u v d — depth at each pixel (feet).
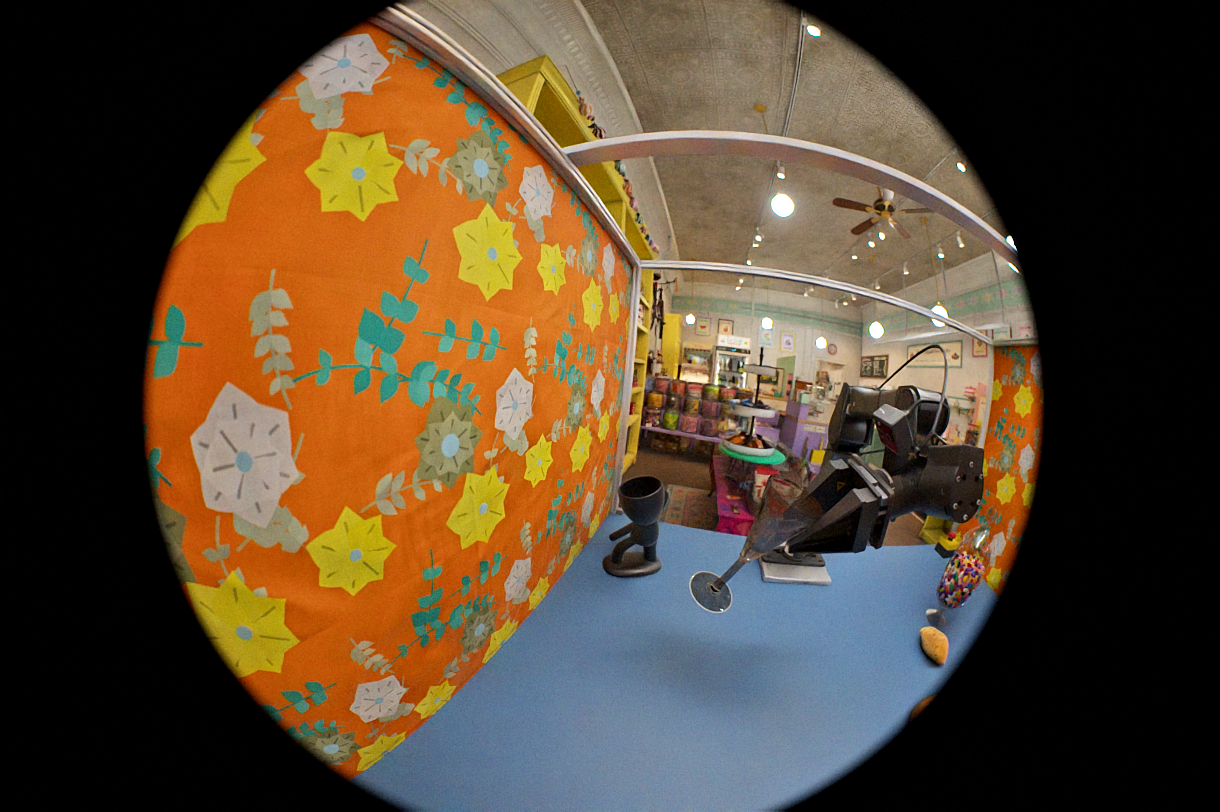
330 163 0.245
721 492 5.477
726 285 23.097
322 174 0.243
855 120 2.571
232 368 0.198
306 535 0.343
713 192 9.791
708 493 8.388
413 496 0.645
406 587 0.596
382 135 0.313
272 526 0.268
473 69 0.352
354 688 0.312
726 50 2.364
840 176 5.415
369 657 0.409
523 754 0.473
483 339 0.842
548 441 1.343
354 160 0.290
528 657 1.023
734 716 0.619
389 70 0.196
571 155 0.928
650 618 1.359
